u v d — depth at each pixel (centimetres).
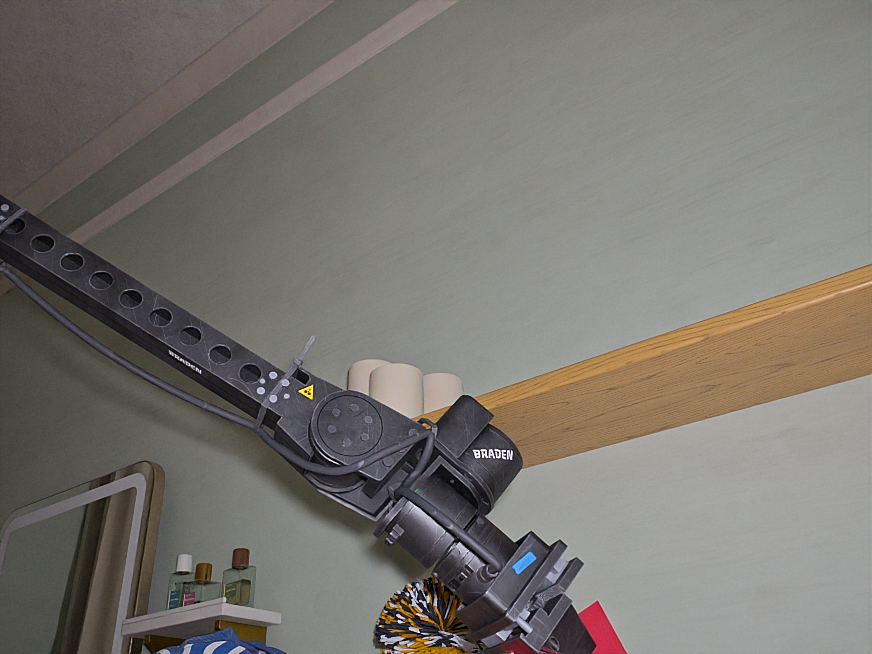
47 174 259.6
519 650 54.1
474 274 132.2
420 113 158.9
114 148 244.3
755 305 77.8
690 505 95.2
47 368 216.0
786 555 86.7
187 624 124.5
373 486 59.9
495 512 111.4
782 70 111.4
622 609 95.3
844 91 104.4
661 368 85.2
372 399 59.2
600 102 130.2
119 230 222.8
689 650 88.9
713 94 117.0
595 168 125.2
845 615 81.2
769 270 100.9
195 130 218.5
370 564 121.3
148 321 59.3
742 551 89.6
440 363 128.9
